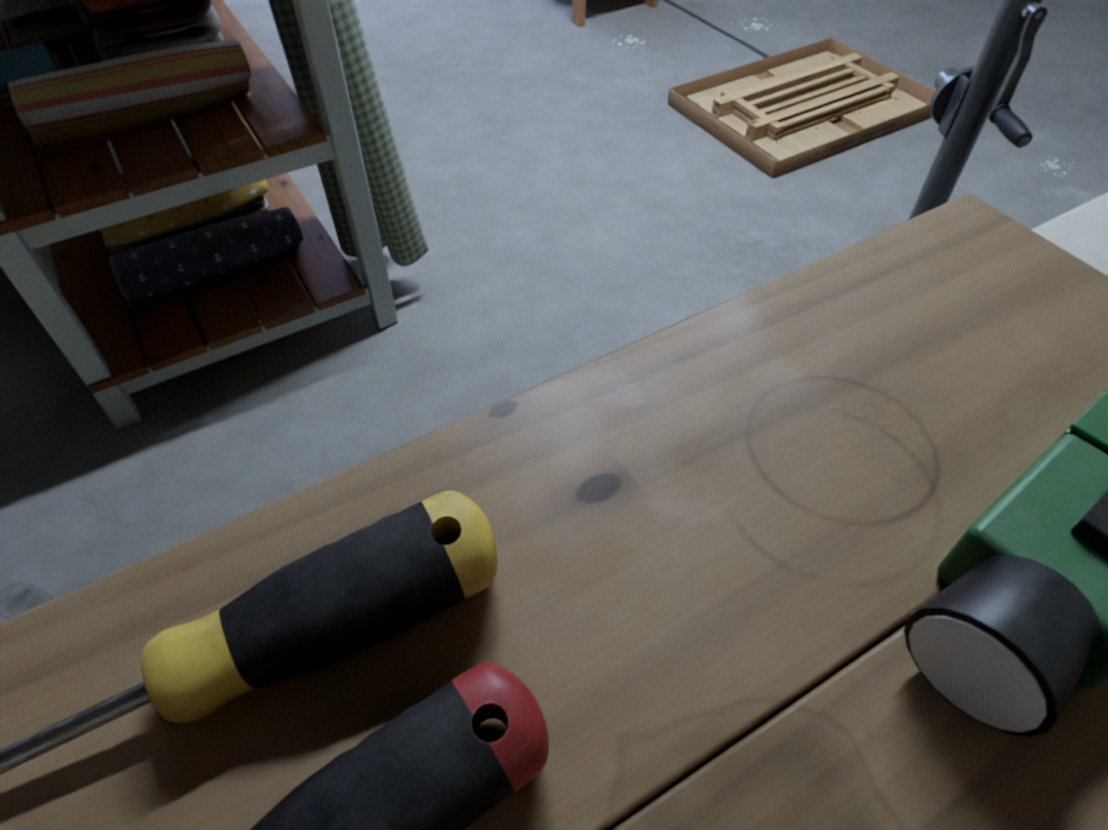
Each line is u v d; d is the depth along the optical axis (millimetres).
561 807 201
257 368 1547
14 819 199
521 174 2006
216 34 1367
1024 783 204
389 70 2394
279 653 206
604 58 2441
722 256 1778
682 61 2426
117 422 1428
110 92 1166
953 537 254
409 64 2420
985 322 322
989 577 206
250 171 1250
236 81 1253
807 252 1786
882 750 210
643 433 283
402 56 2457
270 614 208
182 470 1380
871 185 1966
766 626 234
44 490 1353
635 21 2623
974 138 1380
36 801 202
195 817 200
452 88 2315
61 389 1512
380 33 2569
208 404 1484
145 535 1291
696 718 216
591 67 2401
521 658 227
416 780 178
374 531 221
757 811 200
